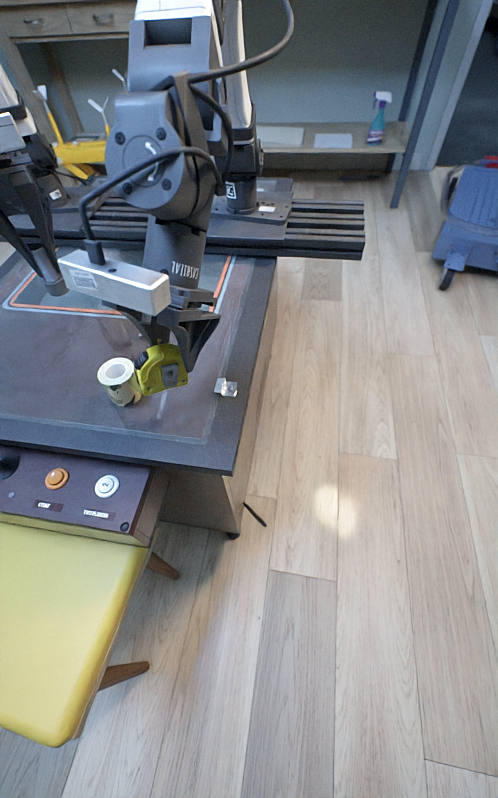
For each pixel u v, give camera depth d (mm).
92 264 263
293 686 792
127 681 814
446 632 835
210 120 279
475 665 796
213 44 268
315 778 706
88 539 569
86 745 754
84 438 465
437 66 1520
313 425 1196
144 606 903
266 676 805
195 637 857
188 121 235
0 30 1779
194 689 799
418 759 714
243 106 501
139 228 697
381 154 2270
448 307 1508
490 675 785
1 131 299
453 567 916
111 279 254
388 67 1938
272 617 873
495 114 2830
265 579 924
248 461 863
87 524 452
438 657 809
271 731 750
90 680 473
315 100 2110
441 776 698
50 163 671
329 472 1092
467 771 700
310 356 1384
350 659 815
